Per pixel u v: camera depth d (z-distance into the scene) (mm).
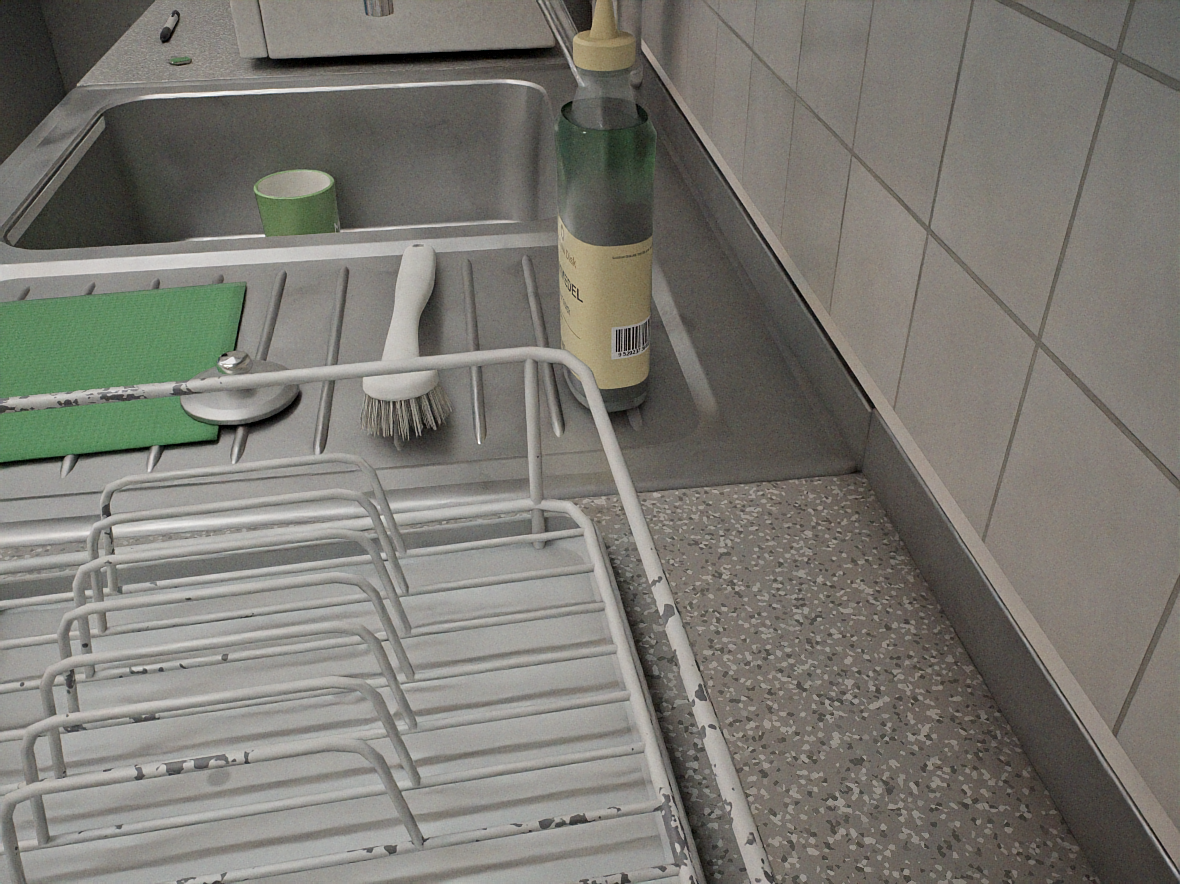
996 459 411
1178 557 307
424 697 417
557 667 430
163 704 310
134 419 597
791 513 519
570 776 386
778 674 432
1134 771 336
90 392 404
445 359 424
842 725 410
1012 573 406
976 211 411
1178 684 312
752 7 690
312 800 346
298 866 326
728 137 778
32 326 689
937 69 434
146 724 407
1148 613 323
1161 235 303
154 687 422
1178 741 314
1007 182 386
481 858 358
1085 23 330
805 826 373
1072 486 359
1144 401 317
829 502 526
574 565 482
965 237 422
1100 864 352
